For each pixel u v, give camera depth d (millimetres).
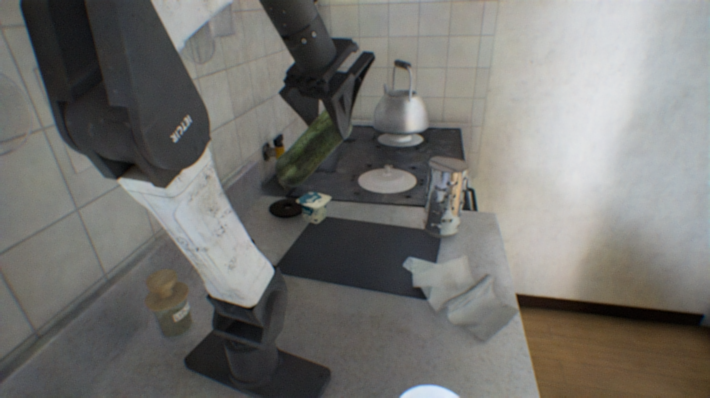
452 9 1304
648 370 1476
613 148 1406
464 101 1435
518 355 529
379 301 632
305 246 777
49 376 454
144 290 598
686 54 1229
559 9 1244
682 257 1542
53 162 457
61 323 477
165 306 538
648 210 1484
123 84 243
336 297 644
